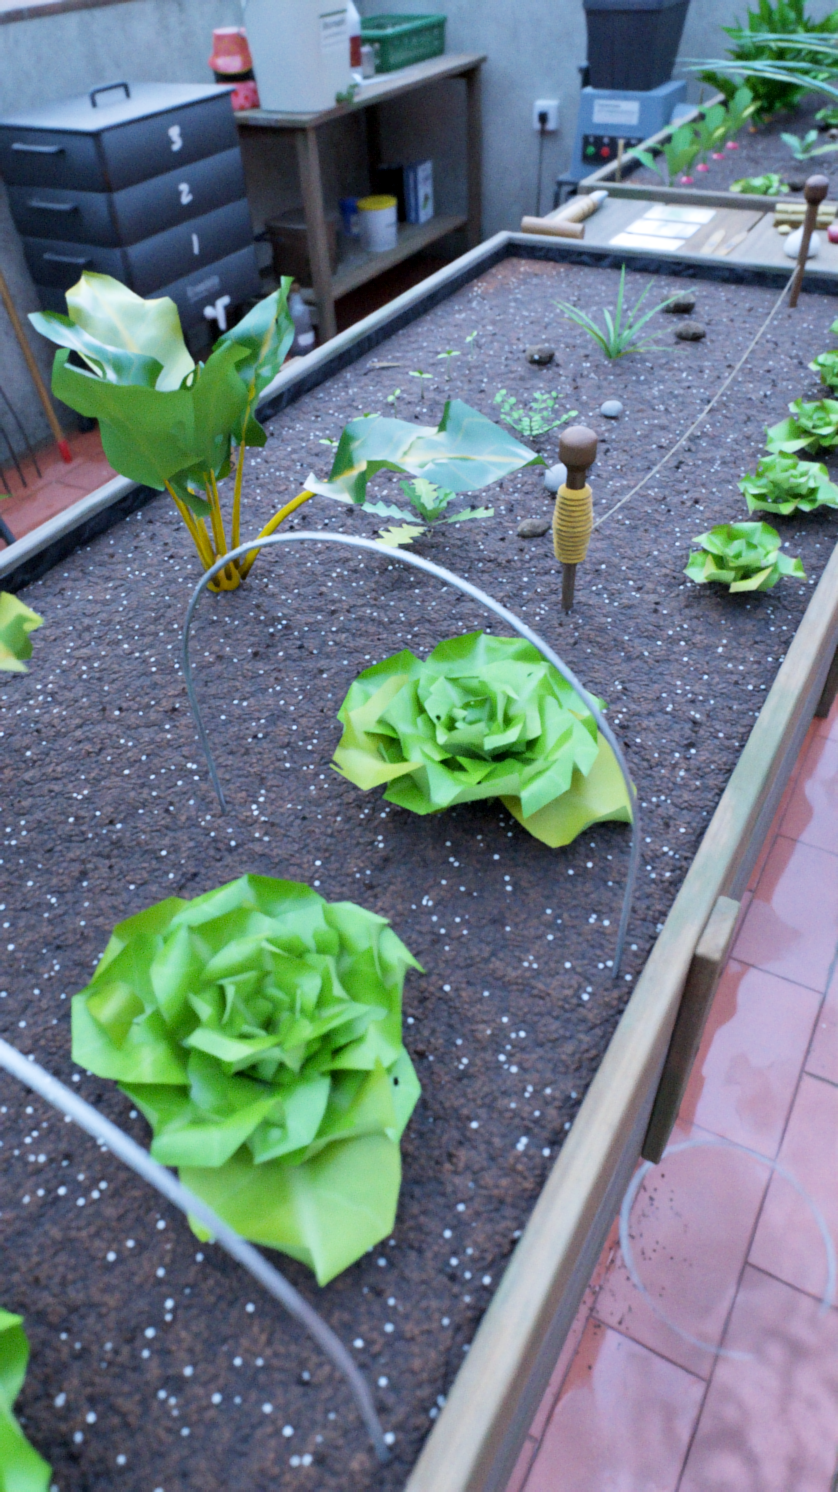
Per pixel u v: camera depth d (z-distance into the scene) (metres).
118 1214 0.506
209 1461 0.424
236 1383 0.445
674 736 0.755
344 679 0.823
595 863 0.661
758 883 1.593
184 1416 0.438
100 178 2.370
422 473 0.736
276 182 3.553
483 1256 0.482
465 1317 0.462
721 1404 1.065
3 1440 0.369
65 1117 0.547
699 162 2.078
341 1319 0.464
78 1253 0.492
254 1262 0.290
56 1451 0.428
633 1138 0.624
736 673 0.805
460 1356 0.450
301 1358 0.453
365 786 0.643
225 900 0.563
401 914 0.640
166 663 0.851
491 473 0.744
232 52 2.819
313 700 0.805
